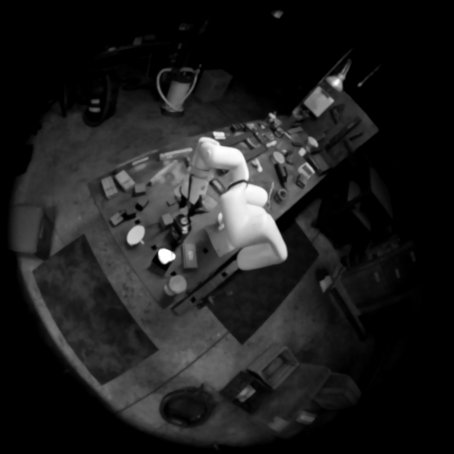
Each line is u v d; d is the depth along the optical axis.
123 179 0.924
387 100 2.255
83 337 1.178
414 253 1.595
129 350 1.322
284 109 3.756
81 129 1.806
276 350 1.670
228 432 1.235
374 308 2.242
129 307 1.478
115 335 1.324
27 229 0.995
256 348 1.766
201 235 1.028
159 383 1.293
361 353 2.271
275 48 3.152
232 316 1.807
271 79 3.735
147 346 1.404
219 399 1.410
